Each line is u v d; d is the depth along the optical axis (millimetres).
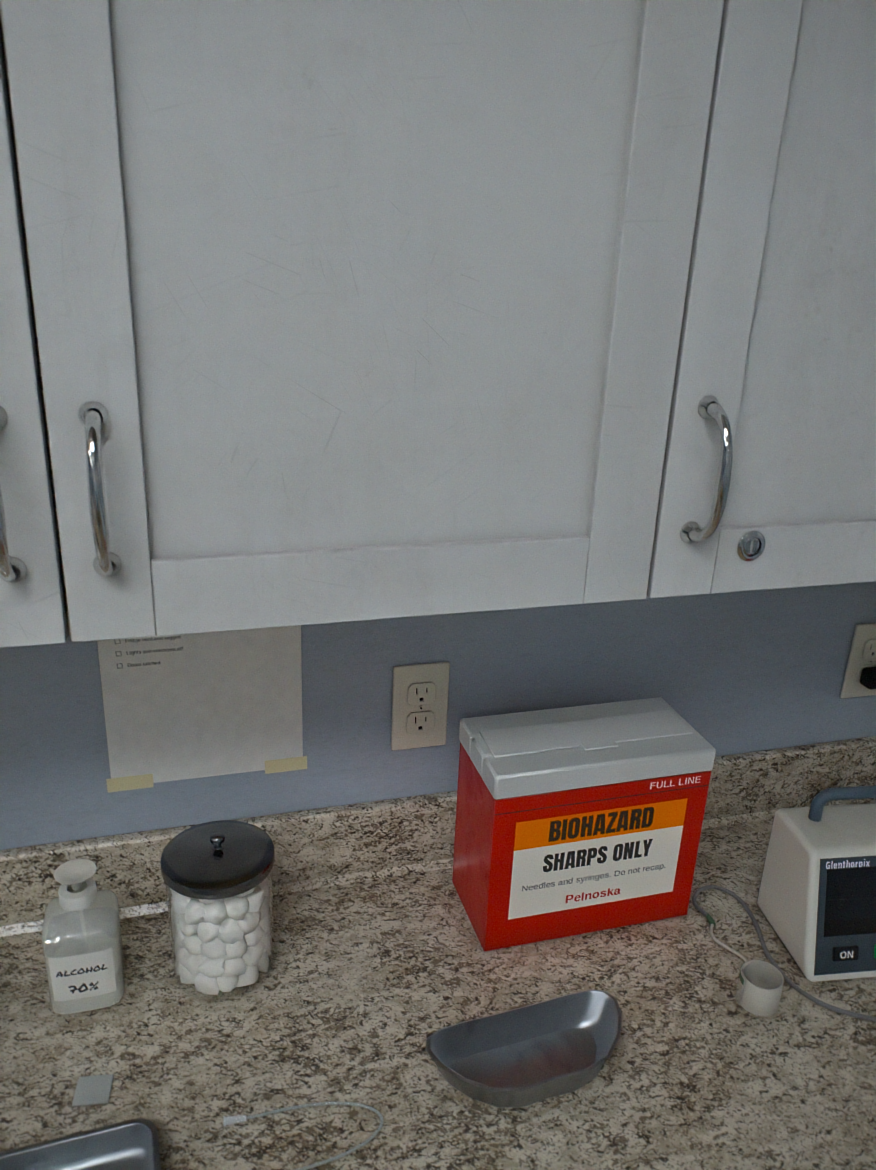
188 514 654
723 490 713
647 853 1082
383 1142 844
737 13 627
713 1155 845
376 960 1050
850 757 1348
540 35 605
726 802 1312
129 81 552
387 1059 927
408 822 1171
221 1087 890
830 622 1273
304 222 606
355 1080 903
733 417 739
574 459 722
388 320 644
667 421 724
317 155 594
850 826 1070
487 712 1170
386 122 598
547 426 706
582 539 741
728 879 1207
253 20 558
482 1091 867
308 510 677
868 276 736
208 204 587
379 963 1046
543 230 651
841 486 802
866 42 667
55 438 604
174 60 554
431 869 1199
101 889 1083
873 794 1073
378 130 599
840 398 770
